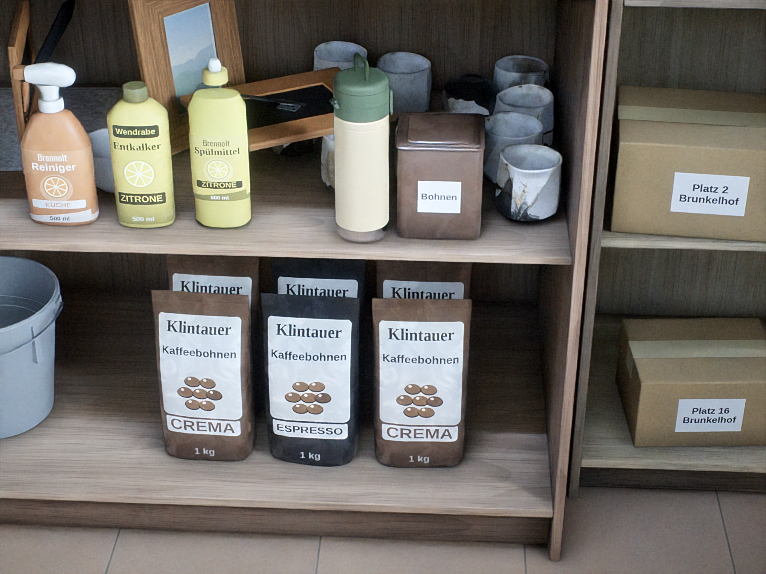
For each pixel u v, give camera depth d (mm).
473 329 2410
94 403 2224
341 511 2071
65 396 2240
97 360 2328
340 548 2076
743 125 1969
